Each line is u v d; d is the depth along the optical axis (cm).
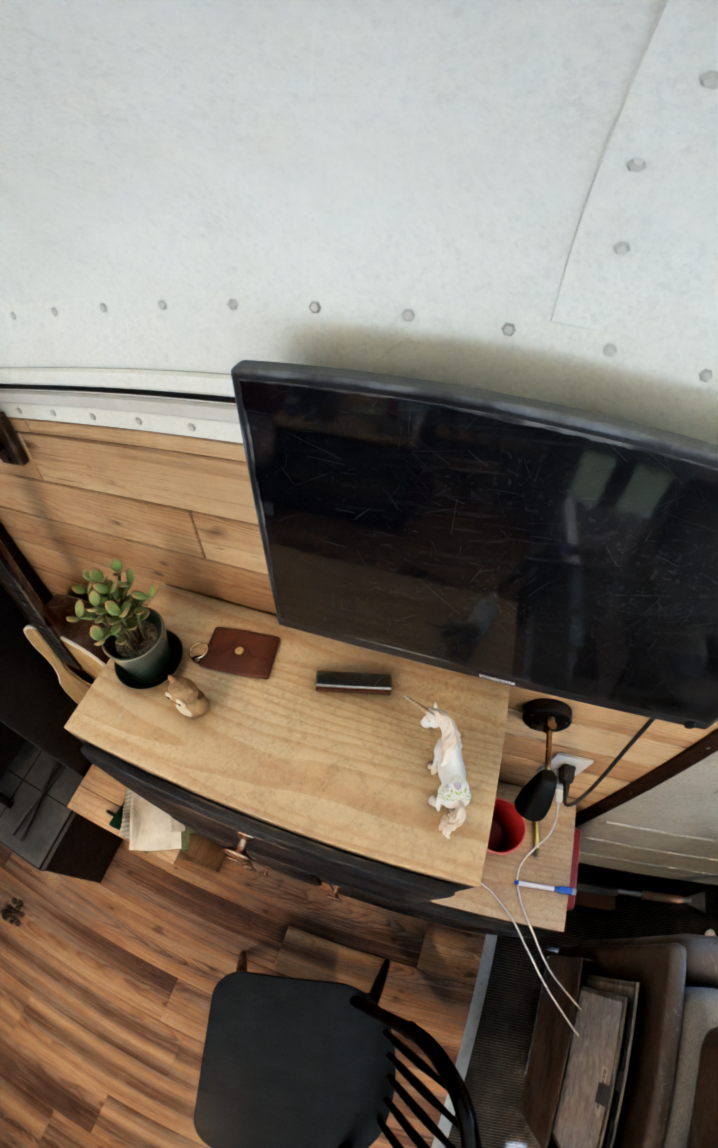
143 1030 99.9
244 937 122.0
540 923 68.8
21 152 18.9
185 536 59.9
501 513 32.3
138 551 67.2
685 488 25.3
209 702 57.2
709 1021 35.1
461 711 55.8
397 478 33.2
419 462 31.5
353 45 11.9
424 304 29.3
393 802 48.3
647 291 22.6
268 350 35.9
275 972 114.8
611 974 57.8
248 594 65.4
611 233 20.0
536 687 47.2
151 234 29.0
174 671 58.6
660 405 28.1
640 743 61.6
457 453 29.9
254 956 118.0
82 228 28.8
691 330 23.4
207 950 118.6
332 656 61.9
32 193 24.0
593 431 25.3
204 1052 71.4
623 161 14.9
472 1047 97.3
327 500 37.1
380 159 19.5
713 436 27.9
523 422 26.5
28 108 14.8
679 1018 37.2
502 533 33.6
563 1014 58.1
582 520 30.1
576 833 83.9
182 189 24.0
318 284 30.3
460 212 22.2
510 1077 89.8
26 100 14.1
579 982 63.6
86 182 23.1
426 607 43.2
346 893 103.3
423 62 12.4
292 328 33.8
